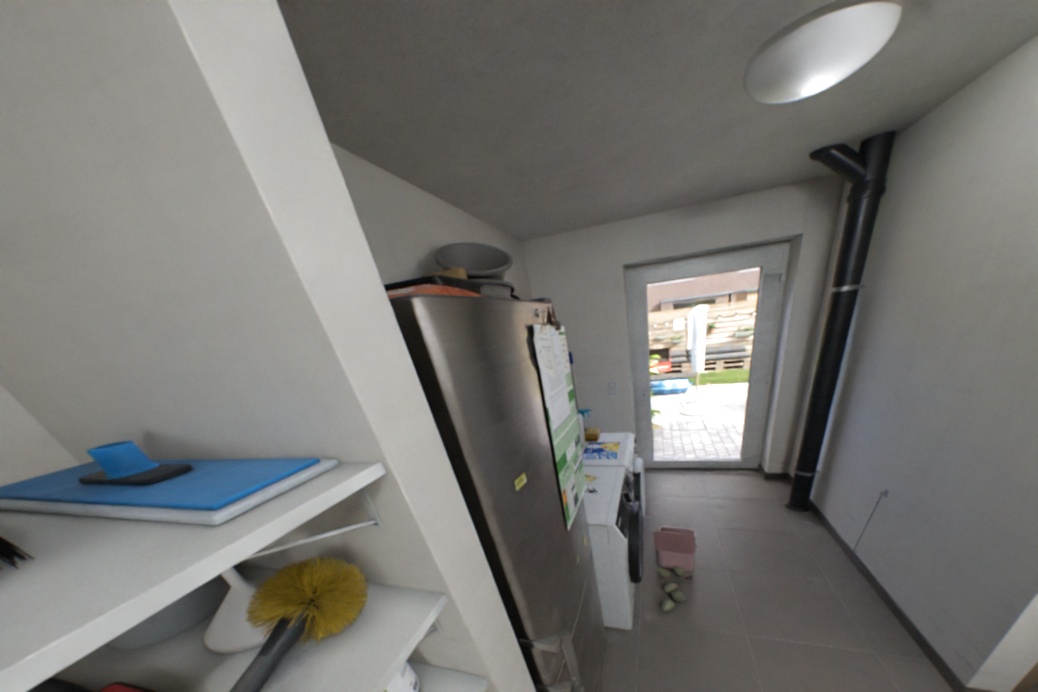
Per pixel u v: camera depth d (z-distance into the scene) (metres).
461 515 0.496
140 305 0.344
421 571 0.460
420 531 0.414
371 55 0.739
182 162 0.257
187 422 0.425
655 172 1.565
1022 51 0.993
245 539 0.245
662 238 2.277
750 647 1.537
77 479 0.395
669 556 2.012
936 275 1.316
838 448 2.068
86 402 0.462
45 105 0.262
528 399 0.681
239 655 0.412
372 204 1.173
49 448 0.537
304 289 0.285
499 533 0.576
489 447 0.538
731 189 1.945
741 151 1.461
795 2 0.744
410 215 1.357
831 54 0.821
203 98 0.230
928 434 1.378
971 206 1.164
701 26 0.776
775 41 0.831
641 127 1.168
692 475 3.157
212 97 0.228
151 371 0.392
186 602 0.460
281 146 0.268
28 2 0.228
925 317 1.376
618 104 1.024
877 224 1.652
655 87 0.968
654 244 2.305
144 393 0.418
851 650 1.469
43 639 0.170
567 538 0.935
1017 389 1.033
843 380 1.991
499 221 1.980
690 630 1.654
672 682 1.435
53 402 0.485
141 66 0.230
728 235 2.179
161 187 0.272
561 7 0.684
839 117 1.276
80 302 0.364
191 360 0.365
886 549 1.655
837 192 1.954
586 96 0.968
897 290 1.529
